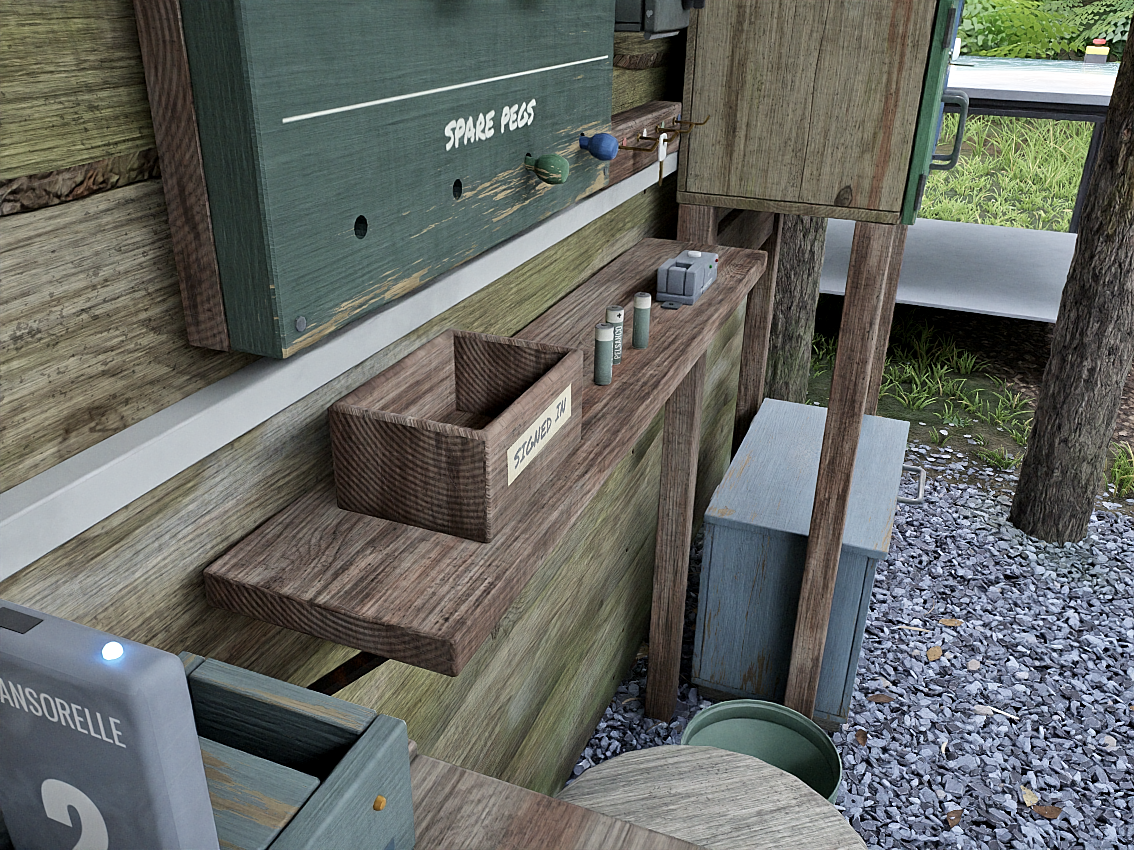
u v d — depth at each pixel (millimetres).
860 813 1414
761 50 1108
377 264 526
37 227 417
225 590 518
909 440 2558
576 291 987
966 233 3699
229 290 458
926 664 1739
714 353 1823
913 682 1688
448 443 528
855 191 1132
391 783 317
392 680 806
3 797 262
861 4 1051
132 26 437
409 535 555
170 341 497
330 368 564
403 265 552
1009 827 1395
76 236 436
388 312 615
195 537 549
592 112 793
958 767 1501
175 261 494
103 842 251
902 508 2237
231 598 519
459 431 524
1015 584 1998
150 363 486
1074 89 2580
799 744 1325
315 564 526
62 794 249
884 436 1713
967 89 2579
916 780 1471
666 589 1468
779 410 1808
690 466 1367
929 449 2511
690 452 1357
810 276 2272
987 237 3647
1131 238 1828
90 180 431
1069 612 1877
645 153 1017
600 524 1330
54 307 429
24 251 412
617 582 1434
